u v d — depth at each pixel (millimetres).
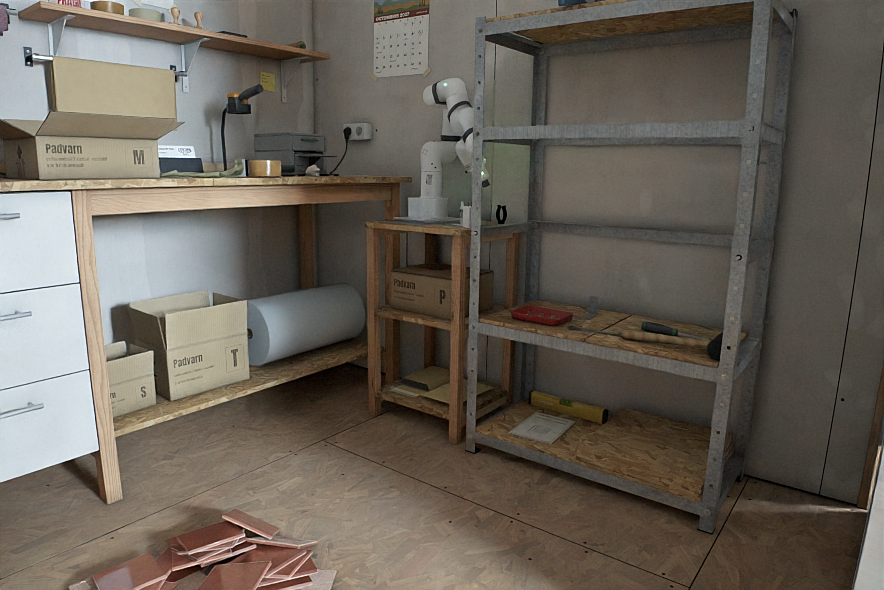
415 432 2177
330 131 2764
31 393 1459
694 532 1572
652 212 1926
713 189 1801
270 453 1994
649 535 1560
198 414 2296
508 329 1855
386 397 2258
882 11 1473
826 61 1569
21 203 1388
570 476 1871
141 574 1299
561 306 2108
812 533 1558
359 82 2610
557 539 1544
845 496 1698
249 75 2514
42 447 1495
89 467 1862
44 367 1477
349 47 2615
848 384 1655
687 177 1843
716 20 1633
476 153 1832
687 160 1835
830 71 1567
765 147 1696
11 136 1560
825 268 1649
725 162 1769
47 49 1900
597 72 1964
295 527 1580
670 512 1668
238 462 1926
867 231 1573
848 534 1549
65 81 1882
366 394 2538
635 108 1907
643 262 1969
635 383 2049
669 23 1688
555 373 2236
